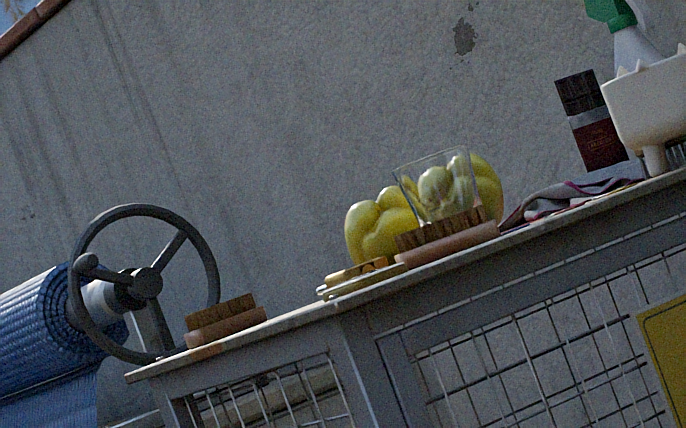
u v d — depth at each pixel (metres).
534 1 2.654
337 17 3.059
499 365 2.972
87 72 3.852
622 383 2.733
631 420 2.740
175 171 3.663
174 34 3.508
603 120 2.251
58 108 4.016
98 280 3.107
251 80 3.333
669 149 1.965
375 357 1.611
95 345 3.214
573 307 2.776
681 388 1.775
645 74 1.855
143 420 3.007
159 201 3.757
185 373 1.861
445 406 3.130
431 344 1.646
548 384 2.881
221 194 3.540
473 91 2.823
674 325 1.787
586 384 2.803
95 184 3.972
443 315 1.659
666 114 1.851
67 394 3.314
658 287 2.608
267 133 3.341
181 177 3.650
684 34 2.435
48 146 4.108
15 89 4.168
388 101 3.010
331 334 1.614
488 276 1.691
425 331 1.646
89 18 3.773
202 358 1.780
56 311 3.189
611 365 2.742
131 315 3.037
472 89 2.824
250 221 3.481
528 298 1.711
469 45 2.799
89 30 3.789
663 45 2.471
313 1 3.102
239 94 3.380
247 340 1.697
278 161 3.338
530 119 2.733
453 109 2.876
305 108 3.217
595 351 2.763
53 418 3.361
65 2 3.843
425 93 2.923
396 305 1.634
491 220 1.728
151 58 3.608
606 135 2.248
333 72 3.115
